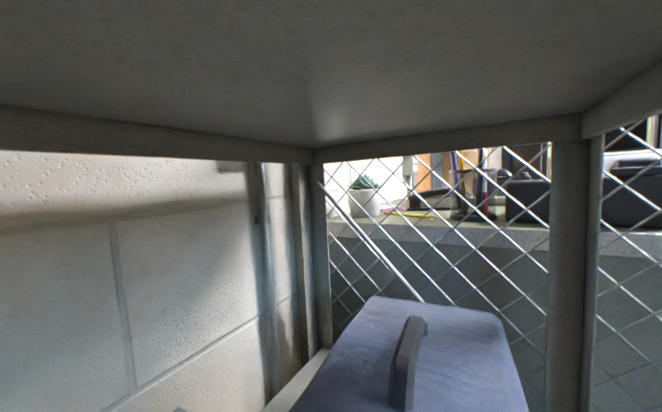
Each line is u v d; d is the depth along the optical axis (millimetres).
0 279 226
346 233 584
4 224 227
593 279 288
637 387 372
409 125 317
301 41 116
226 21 100
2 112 175
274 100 196
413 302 372
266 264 468
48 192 250
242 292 446
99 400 283
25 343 238
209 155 304
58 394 256
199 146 293
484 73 165
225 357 419
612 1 100
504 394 211
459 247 471
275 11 95
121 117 219
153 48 116
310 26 106
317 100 201
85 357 273
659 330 355
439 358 260
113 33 103
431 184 2238
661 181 363
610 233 368
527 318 430
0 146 174
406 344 233
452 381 227
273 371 486
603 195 399
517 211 467
